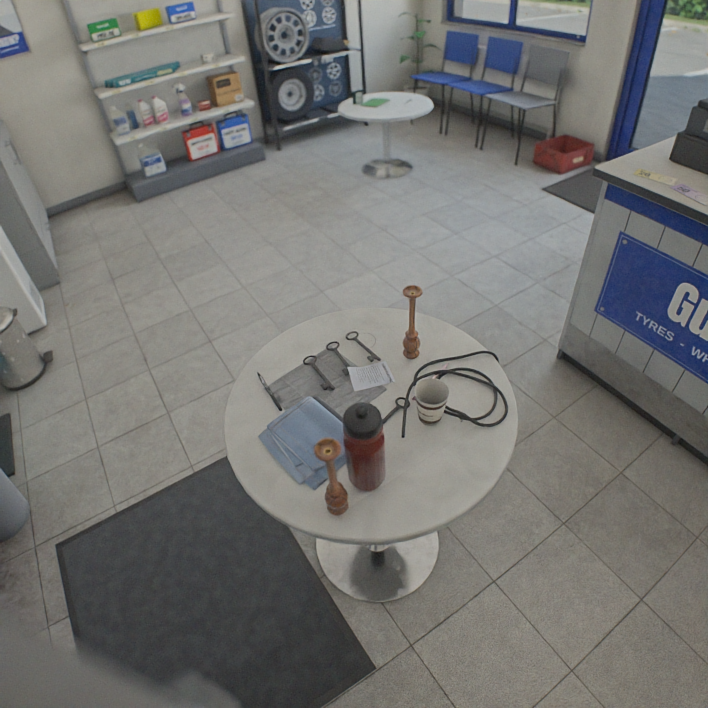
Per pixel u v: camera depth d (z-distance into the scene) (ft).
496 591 4.604
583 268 5.715
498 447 3.073
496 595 4.575
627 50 10.039
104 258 10.251
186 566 5.040
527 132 13.594
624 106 10.832
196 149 12.770
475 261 8.902
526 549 4.891
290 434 3.226
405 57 14.567
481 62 13.516
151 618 4.632
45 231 10.158
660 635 4.081
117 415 6.783
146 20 10.456
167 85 12.090
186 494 5.721
